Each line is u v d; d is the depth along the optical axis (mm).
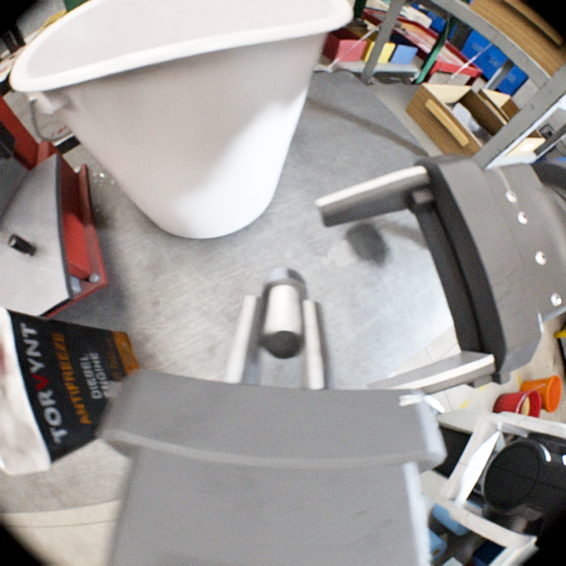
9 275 168
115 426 54
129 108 105
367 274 343
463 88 505
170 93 104
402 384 99
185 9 179
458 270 119
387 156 412
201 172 185
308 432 60
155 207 237
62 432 106
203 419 60
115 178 195
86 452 231
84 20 115
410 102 511
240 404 65
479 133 521
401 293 342
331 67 530
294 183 368
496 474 189
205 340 295
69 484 208
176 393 65
